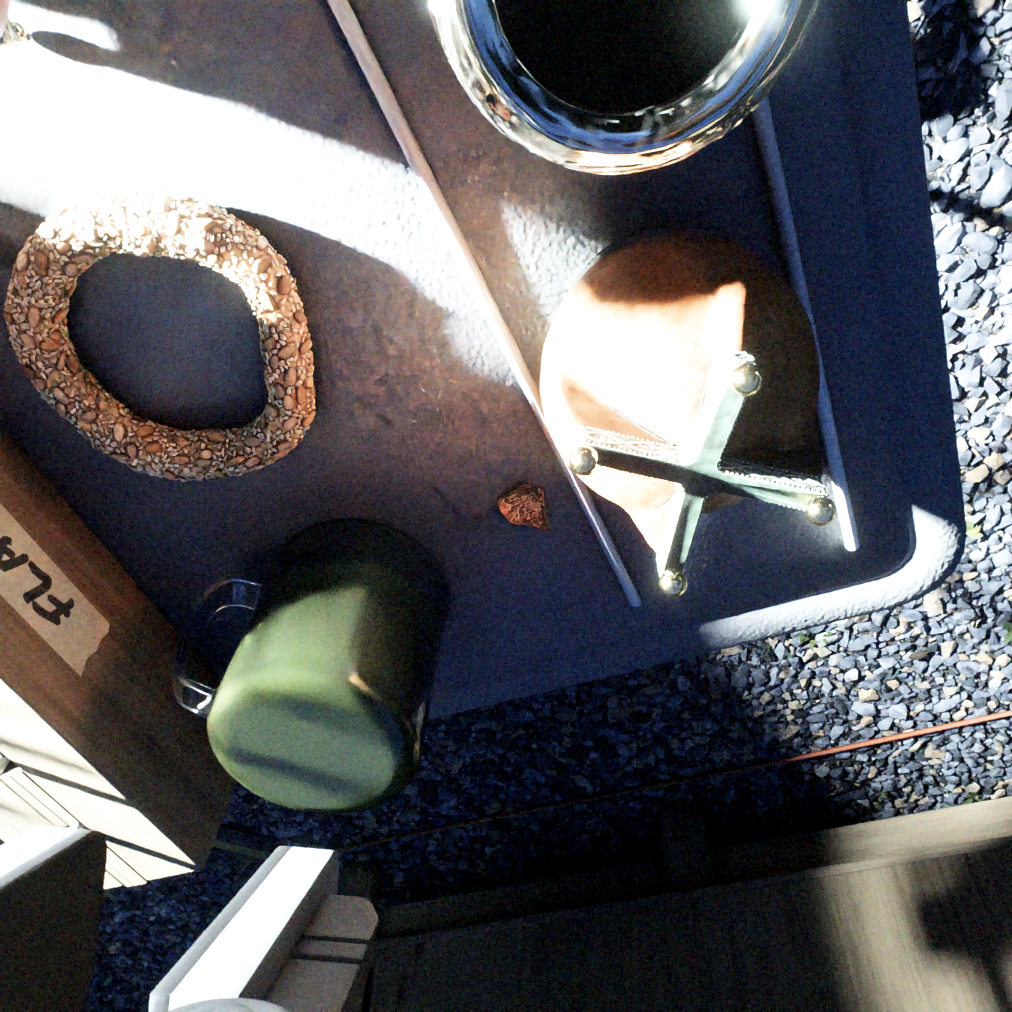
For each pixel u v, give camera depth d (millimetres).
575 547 374
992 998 1199
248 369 331
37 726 333
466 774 1666
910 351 312
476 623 405
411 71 266
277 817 1781
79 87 274
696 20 217
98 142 284
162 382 336
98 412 329
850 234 289
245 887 84
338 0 251
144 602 401
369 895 1795
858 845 1513
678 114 166
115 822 369
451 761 1658
